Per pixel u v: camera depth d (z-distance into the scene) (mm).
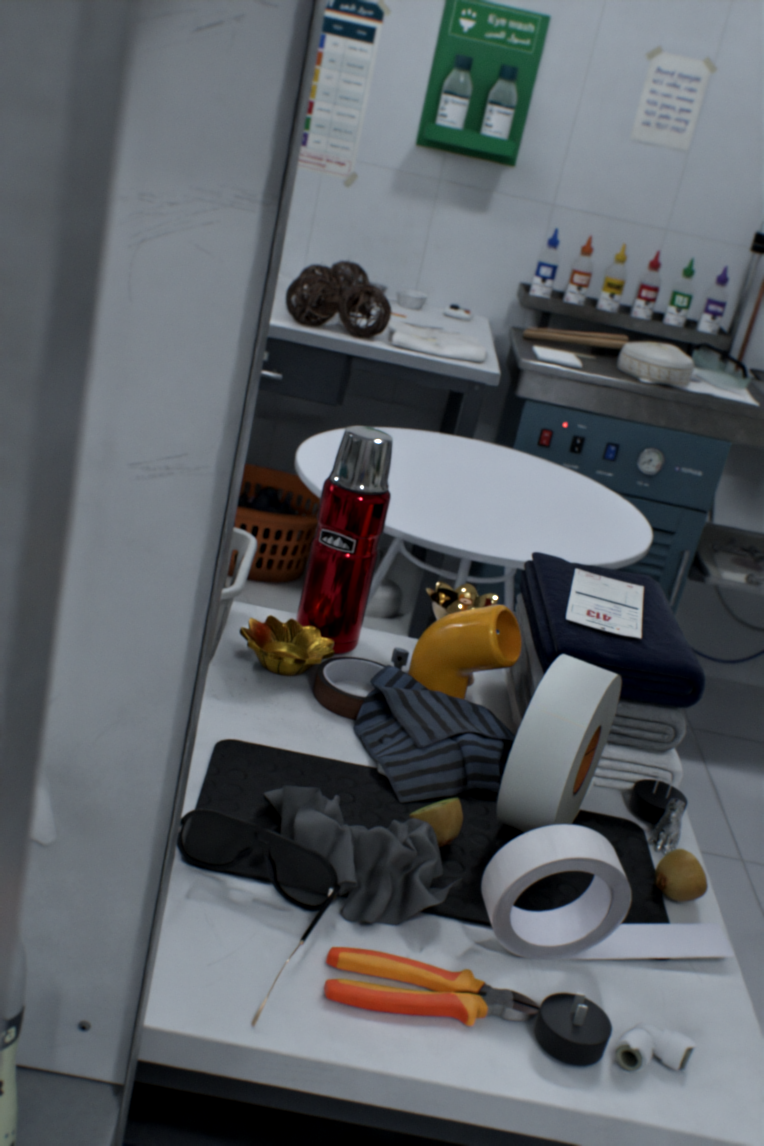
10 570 220
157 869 757
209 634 684
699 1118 902
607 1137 892
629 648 1265
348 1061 882
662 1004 1006
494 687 1452
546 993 989
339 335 2936
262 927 991
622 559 2336
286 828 1064
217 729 1245
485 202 3389
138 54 594
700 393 2971
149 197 617
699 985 1037
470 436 3011
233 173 611
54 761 733
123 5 210
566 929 1032
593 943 1026
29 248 200
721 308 3333
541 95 3288
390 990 936
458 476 2590
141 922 772
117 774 735
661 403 2958
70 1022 801
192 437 660
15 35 189
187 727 723
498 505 2473
